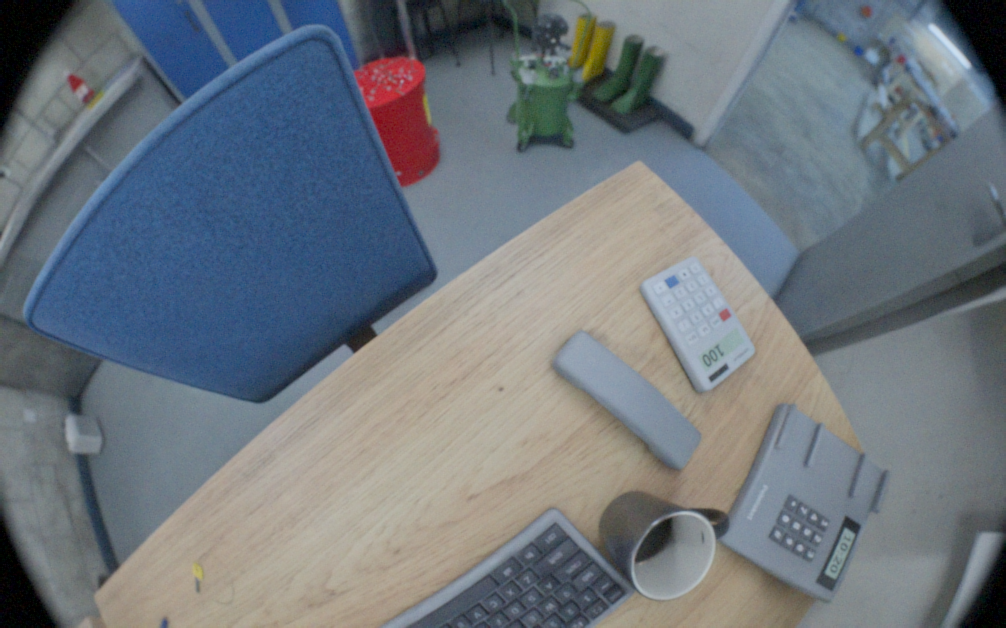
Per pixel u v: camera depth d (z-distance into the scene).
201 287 0.238
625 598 0.231
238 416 0.970
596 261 0.358
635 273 0.354
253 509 0.263
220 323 0.285
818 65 2.373
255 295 0.300
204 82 0.757
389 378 0.315
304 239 0.295
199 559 0.231
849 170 1.546
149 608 0.182
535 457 0.294
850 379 0.514
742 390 0.313
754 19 0.693
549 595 0.236
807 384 0.313
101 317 0.153
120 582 0.183
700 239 0.372
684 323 0.317
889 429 0.316
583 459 0.294
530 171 1.307
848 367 0.548
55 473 0.529
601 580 0.235
